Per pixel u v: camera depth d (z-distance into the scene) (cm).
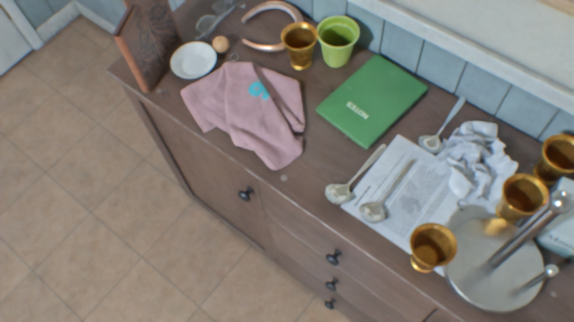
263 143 101.9
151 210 187.6
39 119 211.8
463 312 85.2
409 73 109.7
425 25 95.8
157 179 193.7
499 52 91.0
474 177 96.1
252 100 106.1
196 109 108.8
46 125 210.0
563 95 86.4
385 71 109.0
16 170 200.5
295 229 116.2
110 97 214.4
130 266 177.8
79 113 211.6
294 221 111.5
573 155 90.5
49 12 226.0
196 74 112.9
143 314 169.4
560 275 86.8
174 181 192.7
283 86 109.4
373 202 96.0
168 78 114.1
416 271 89.1
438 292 87.1
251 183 111.2
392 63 111.4
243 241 179.1
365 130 102.3
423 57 104.7
